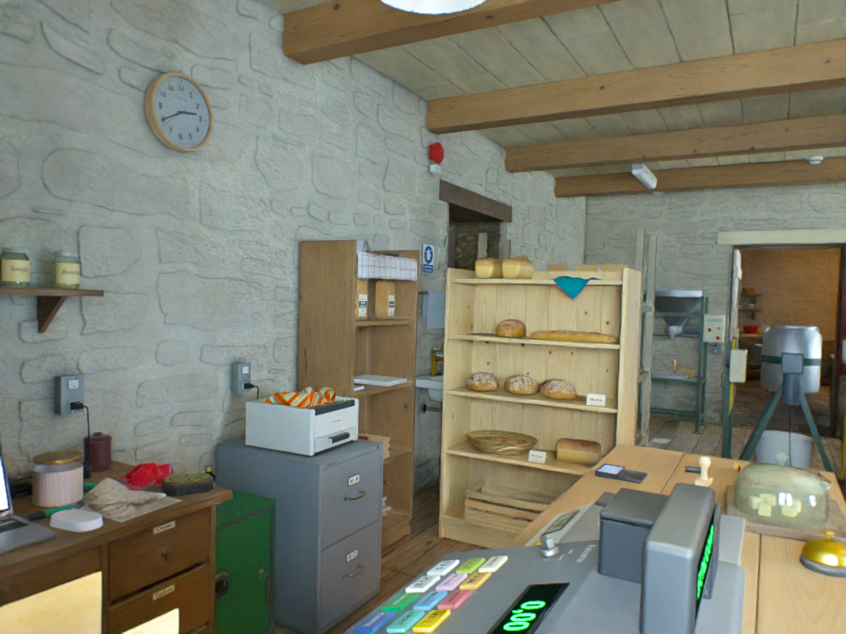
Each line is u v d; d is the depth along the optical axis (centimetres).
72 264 202.8
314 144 326.5
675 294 689.8
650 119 459.1
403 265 340.8
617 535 61.0
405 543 350.2
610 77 367.2
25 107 200.2
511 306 371.0
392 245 397.4
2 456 168.2
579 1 240.4
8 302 199.3
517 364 370.1
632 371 326.7
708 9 286.3
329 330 310.0
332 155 340.1
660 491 155.3
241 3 277.1
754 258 1211.7
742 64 333.3
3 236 196.4
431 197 439.2
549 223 669.6
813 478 170.7
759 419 529.3
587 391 350.0
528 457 343.4
